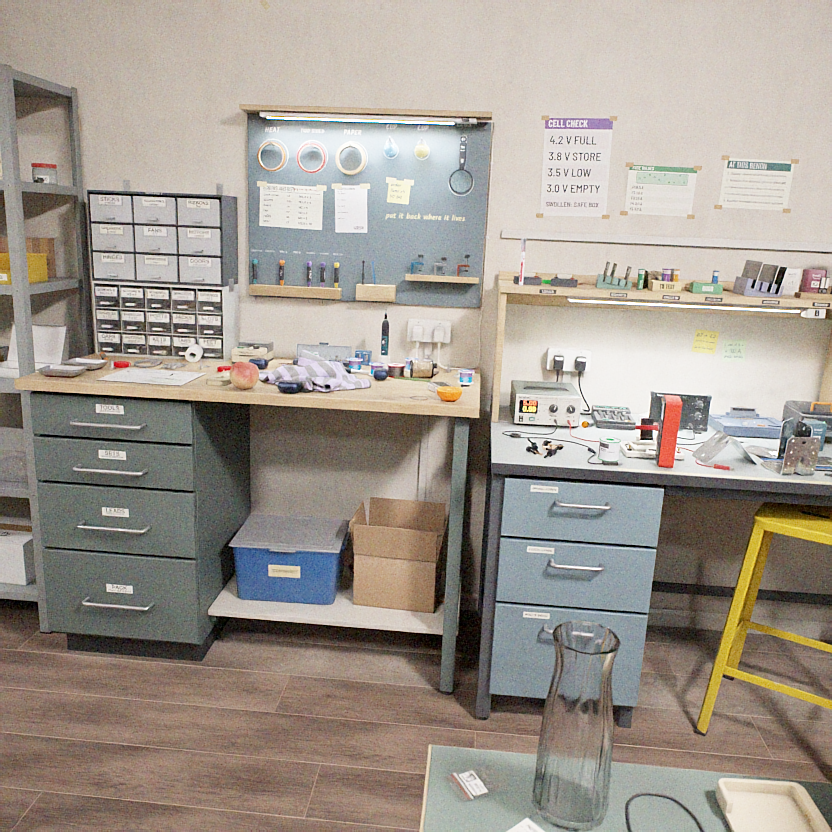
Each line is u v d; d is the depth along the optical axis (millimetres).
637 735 2182
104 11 2486
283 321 2673
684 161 2434
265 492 2831
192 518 2257
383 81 2459
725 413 2481
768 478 1961
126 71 2524
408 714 2232
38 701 2220
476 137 2456
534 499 2026
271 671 2416
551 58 2398
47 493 2281
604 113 2422
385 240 2559
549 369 2587
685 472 1982
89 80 2541
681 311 2505
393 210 2533
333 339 2672
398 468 2762
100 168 2606
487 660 2168
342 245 2575
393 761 2035
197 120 2540
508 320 2602
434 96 2456
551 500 2023
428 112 2370
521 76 2418
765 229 2460
